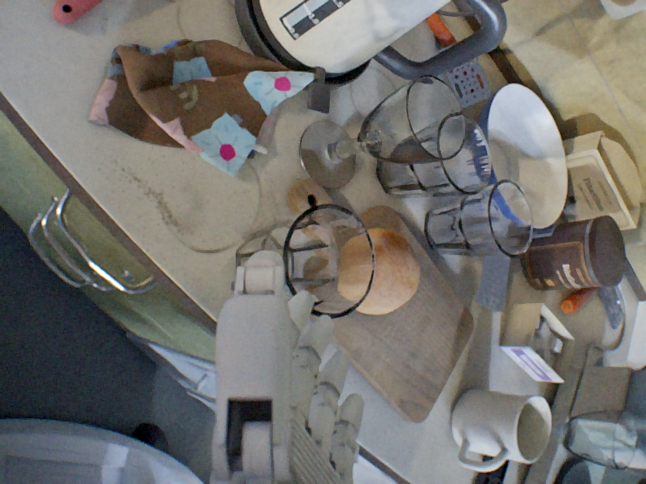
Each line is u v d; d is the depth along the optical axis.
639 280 0.961
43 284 1.049
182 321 0.610
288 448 0.111
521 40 0.777
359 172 0.574
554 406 0.688
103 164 0.395
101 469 0.772
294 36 0.492
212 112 0.463
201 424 1.189
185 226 0.428
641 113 0.742
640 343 1.095
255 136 0.488
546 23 0.737
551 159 0.770
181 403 1.175
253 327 0.121
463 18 0.798
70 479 0.732
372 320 0.511
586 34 0.714
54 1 0.397
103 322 1.114
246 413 0.115
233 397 0.109
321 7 0.458
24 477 0.684
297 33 0.488
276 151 0.510
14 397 0.931
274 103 0.512
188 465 1.132
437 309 0.575
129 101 0.413
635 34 0.673
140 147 0.420
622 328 0.912
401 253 0.492
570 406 0.672
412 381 0.523
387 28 0.468
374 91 0.623
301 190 0.498
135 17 0.445
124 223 0.394
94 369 1.067
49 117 0.374
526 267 0.725
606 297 0.873
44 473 0.708
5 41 0.363
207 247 0.436
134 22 0.443
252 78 0.490
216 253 0.440
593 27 0.701
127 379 1.109
